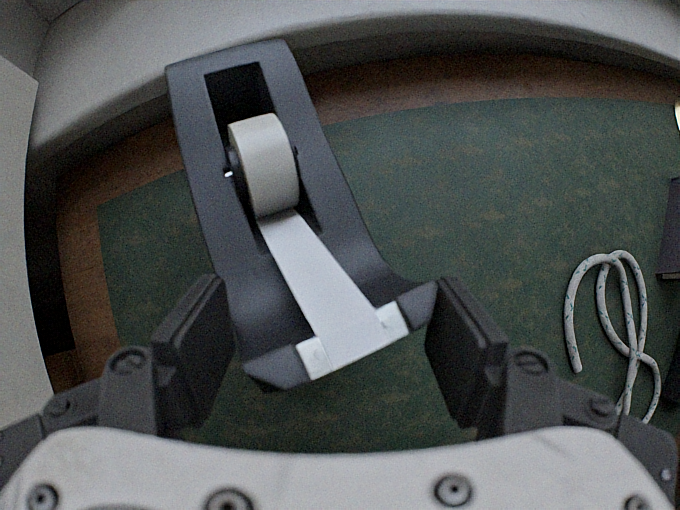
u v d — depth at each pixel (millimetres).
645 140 252
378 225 235
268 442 224
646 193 248
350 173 237
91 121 176
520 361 61
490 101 245
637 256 243
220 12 170
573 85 252
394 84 244
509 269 237
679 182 232
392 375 230
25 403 111
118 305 226
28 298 140
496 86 247
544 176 242
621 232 243
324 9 172
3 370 102
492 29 196
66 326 939
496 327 70
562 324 236
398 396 229
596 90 254
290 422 225
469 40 250
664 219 247
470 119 243
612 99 253
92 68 166
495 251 237
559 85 251
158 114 248
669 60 201
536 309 236
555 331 235
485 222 238
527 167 242
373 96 242
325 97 241
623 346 227
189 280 229
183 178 233
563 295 237
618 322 238
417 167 239
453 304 84
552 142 245
